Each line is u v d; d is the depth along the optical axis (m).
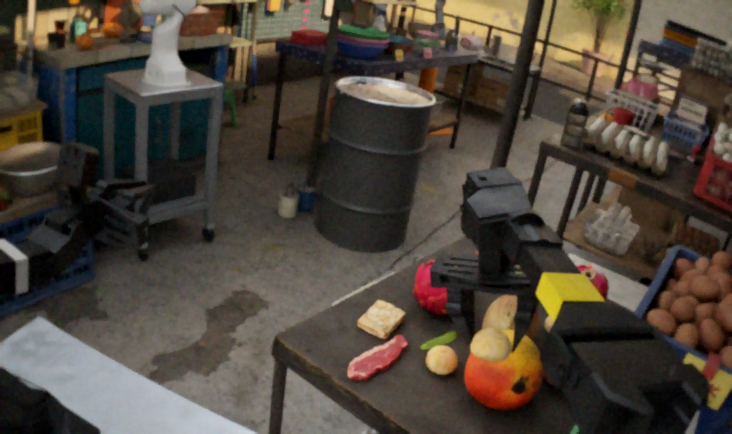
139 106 2.117
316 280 2.549
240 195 3.165
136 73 2.364
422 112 2.591
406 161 2.671
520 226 0.536
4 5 2.919
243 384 1.907
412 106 2.526
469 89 5.545
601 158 1.756
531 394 0.819
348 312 1.039
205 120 3.281
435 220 3.269
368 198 2.710
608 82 8.589
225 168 3.451
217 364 1.971
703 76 2.267
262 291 2.408
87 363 0.869
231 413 1.779
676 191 1.619
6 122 2.047
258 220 2.946
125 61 2.651
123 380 0.855
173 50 2.254
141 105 2.114
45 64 2.442
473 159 4.305
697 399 0.324
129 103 2.781
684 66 2.306
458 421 0.833
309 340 0.952
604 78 8.895
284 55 3.363
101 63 2.554
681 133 2.148
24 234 1.901
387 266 2.748
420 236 3.069
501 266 0.666
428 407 0.852
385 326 0.990
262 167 3.551
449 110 5.462
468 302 0.733
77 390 0.811
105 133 2.422
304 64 5.626
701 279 0.859
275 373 0.984
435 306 1.035
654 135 2.257
